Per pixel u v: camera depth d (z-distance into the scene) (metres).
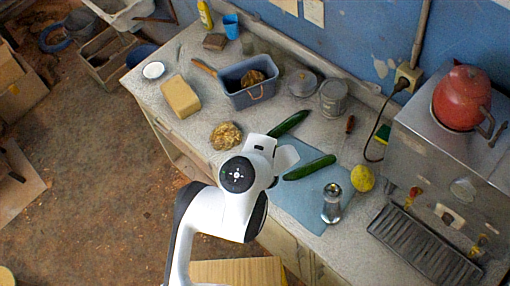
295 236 1.405
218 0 1.910
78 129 2.817
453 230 1.332
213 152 1.586
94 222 2.439
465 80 0.949
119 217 2.440
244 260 1.491
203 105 1.707
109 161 2.653
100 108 2.891
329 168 1.500
